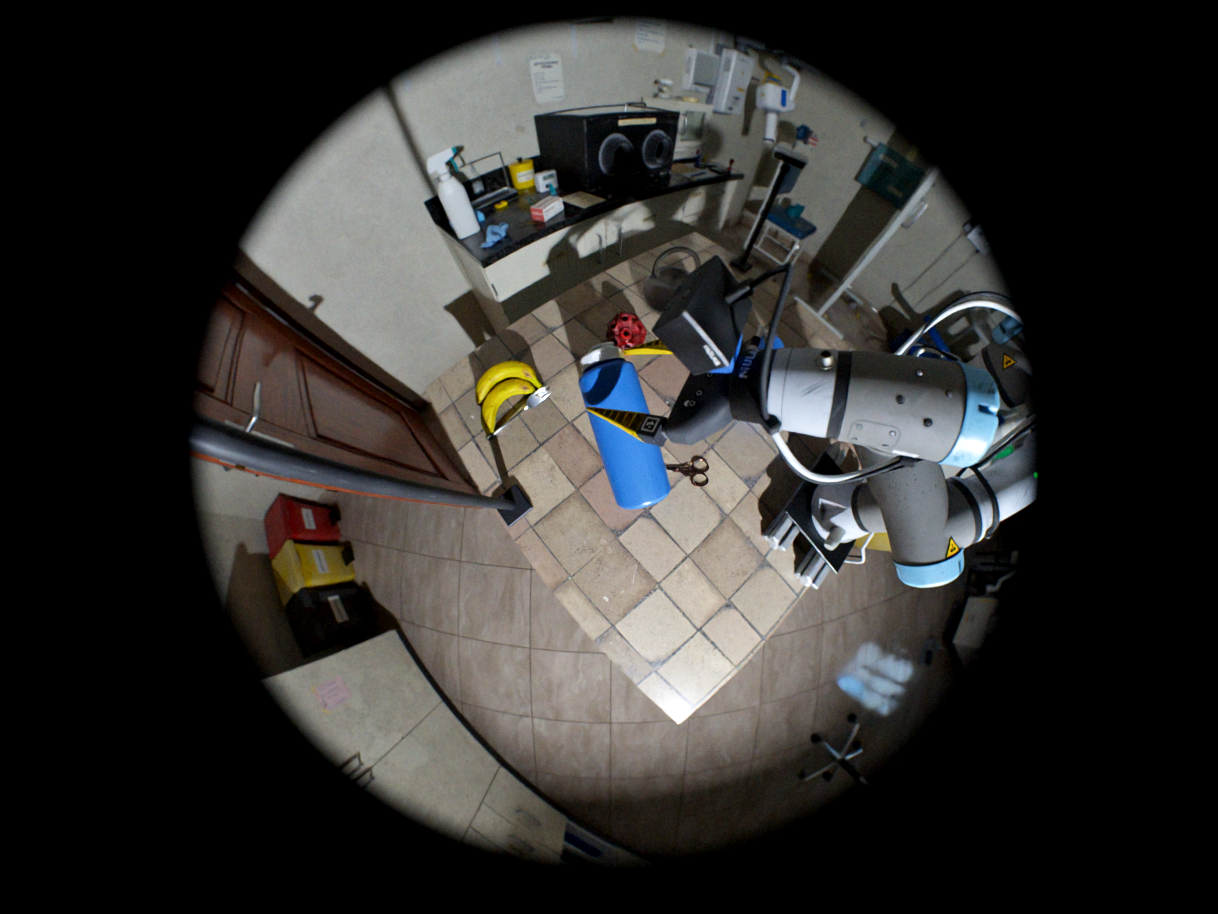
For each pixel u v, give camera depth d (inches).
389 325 33.99
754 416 6.51
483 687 34.52
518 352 21.76
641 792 26.59
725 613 14.92
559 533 16.81
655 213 32.92
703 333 4.84
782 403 5.56
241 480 21.86
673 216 35.73
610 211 28.03
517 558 43.15
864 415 4.13
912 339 4.98
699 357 5.53
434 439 49.13
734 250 74.21
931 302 44.38
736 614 14.86
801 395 5.12
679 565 16.10
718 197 37.44
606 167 24.67
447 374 21.13
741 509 17.29
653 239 37.91
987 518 3.07
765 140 30.28
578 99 22.17
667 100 23.16
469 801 15.76
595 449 18.78
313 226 14.66
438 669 35.01
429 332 41.36
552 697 34.58
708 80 23.71
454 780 17.74
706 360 5.49
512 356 21.62
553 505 17.44
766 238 79.30
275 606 22.09
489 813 15.51
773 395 5.65
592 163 23.72
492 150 23.44
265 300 14.78
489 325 51.21
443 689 33.58
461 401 20.17
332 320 25.28
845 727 27.80
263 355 12.89
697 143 31.50
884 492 5.74
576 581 15.78
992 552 30.96
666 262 26.26
